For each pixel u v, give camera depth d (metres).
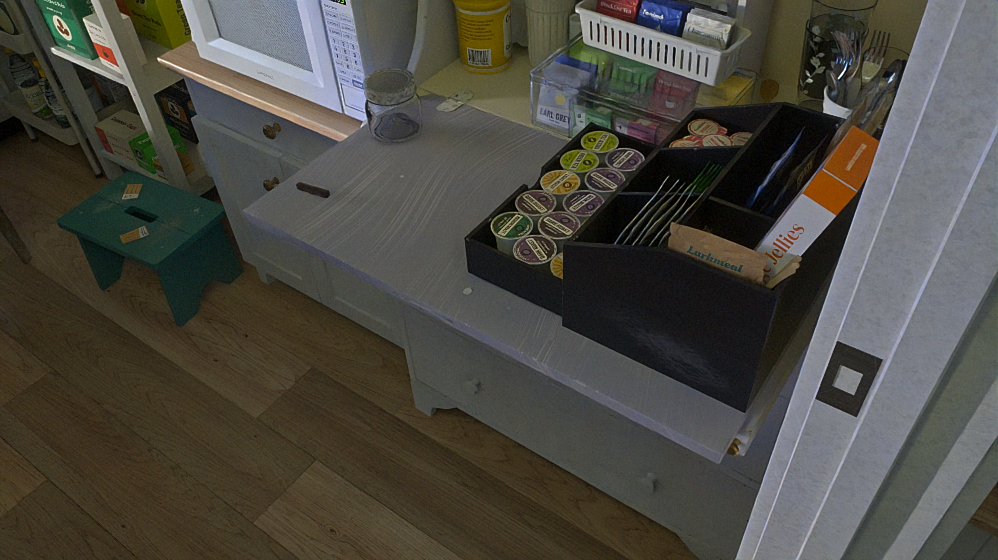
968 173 0.451
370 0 1.239
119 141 2.271
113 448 1.736
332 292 1.831
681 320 0.782
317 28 1.296
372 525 1.573
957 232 0.465
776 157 0.957
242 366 1.889
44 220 2.332
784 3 1.180
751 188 0.940
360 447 1.707
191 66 1.584
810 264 0.781
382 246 1.024
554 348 0.885
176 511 1.616
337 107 1.397
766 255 0.685
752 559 0.828
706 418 0.808
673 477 1.318
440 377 1.609
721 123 0.974
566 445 1.468
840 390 0.608
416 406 1.765
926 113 0.445
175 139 2.277
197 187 2.250
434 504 1.600
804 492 0.709
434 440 1.711
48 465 1.712
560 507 1.581
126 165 2.310
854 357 0.581
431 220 1.056
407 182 1.119
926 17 0.420
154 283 2.113
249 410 1.793
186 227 1.912
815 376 0.623
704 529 1.358
